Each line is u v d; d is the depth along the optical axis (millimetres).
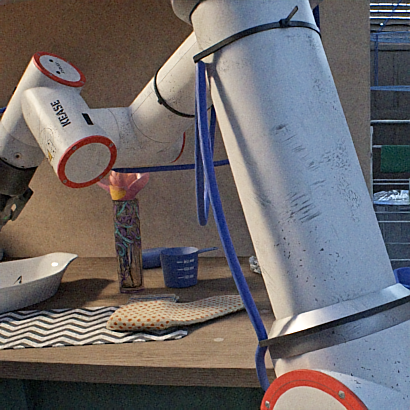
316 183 448
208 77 477
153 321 798
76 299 954
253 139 452
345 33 1178
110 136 778
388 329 439
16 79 1178
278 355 454
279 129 448
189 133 1209
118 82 1186
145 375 708
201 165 538
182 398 758
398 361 438
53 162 741
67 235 1243
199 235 1249
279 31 454
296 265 447
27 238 1243
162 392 756
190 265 1021
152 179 1225
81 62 1176
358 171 476
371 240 464
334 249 446
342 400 417
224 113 466
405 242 4001
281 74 451
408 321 452
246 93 452
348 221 453
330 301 443
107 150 770
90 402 758
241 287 450
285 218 448
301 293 447
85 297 966
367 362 431
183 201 1235
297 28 463
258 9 452
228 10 453
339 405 420
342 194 455
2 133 800
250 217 468
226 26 454
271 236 454
